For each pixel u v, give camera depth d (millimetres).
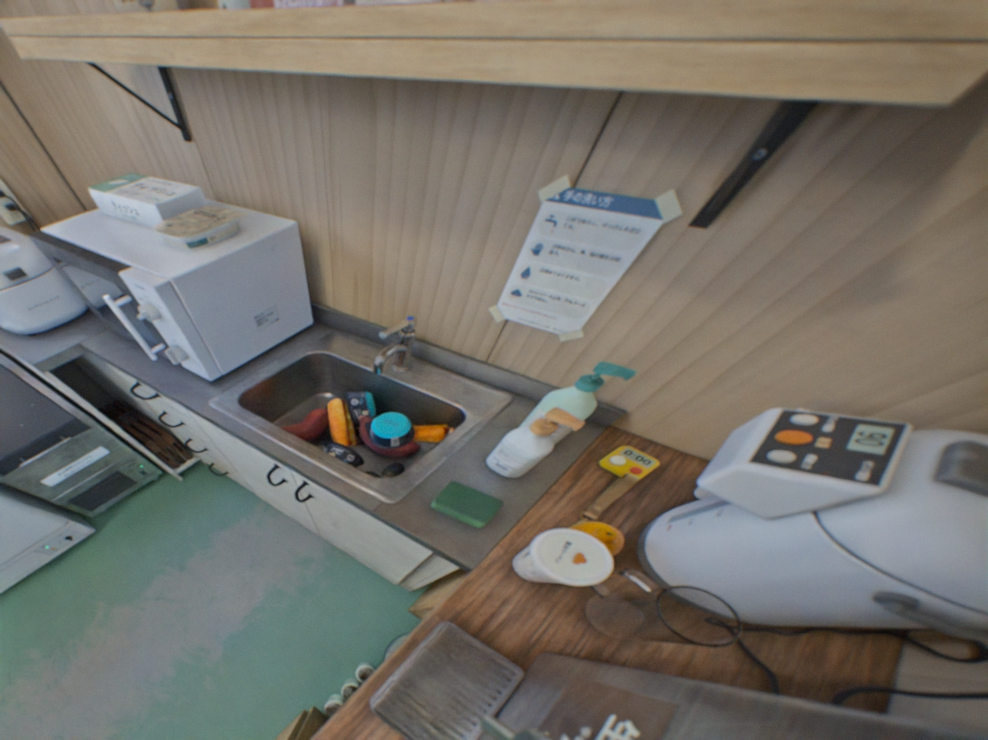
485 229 530
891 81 192
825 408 468
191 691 1232
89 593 1448
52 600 1443
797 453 318
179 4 523
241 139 643
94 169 976
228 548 1516
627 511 577
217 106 618
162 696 1229
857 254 353
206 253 617
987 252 312
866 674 439
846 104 295
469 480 629
